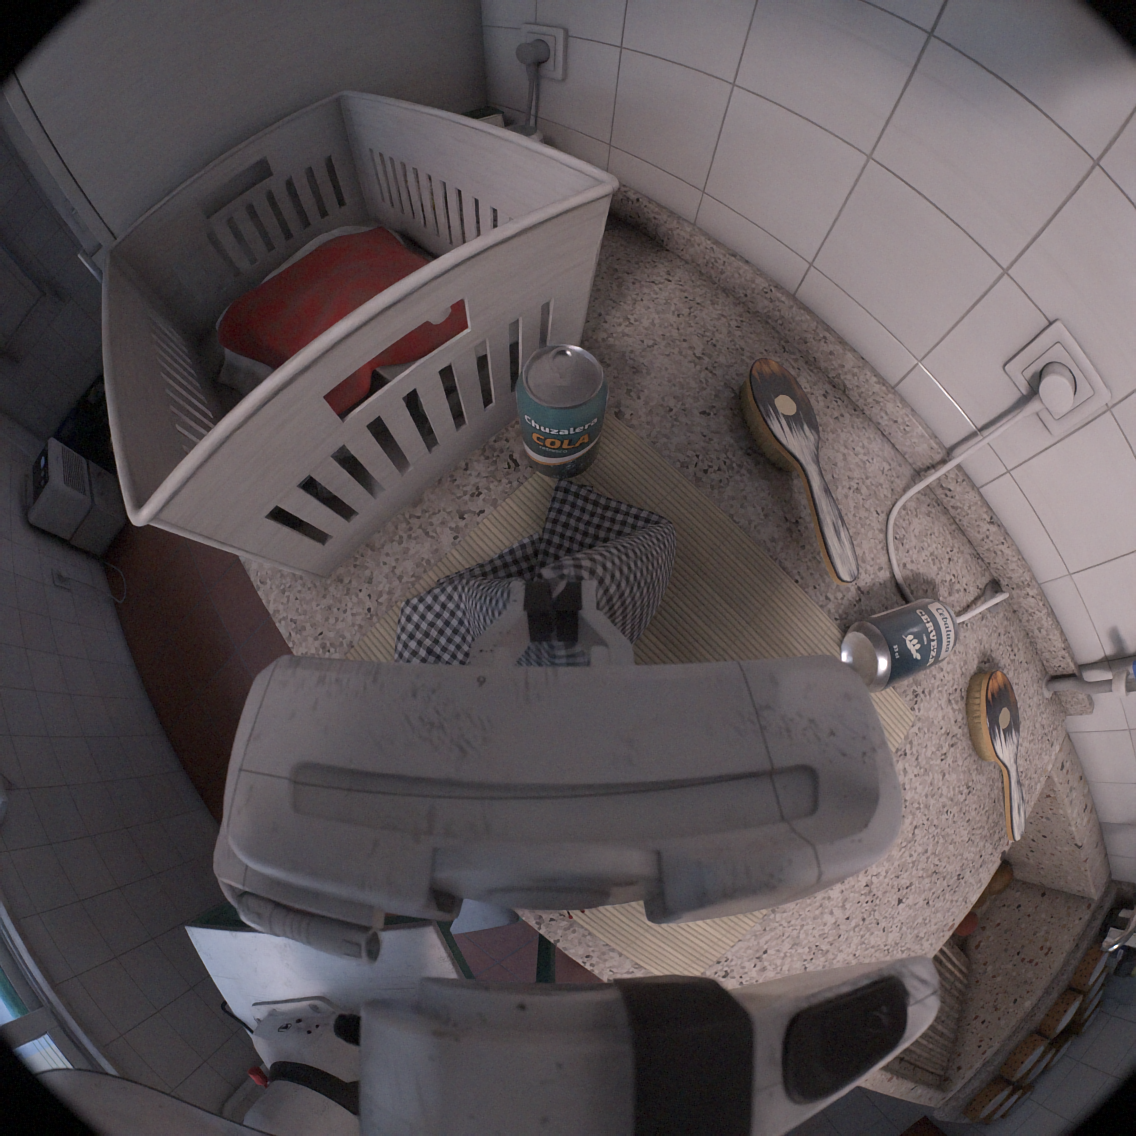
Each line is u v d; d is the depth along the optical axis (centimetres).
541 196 27.9
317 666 13.0
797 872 7.9
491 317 26.9
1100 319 15.5
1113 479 21.6
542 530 39.2
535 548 37.7
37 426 91.9
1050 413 25.0
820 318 42.3
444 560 38.1
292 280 36.4
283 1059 19.7
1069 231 13.3
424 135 29.5
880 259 31.1
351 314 18.6
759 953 30.6
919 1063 27.1
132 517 15.5
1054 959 28.0
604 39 27.7
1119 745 29.0
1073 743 38.4
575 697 12.7
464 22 30.0
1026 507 33.5
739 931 31.0
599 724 12.0
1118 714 28.6
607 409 42.9
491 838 9.8
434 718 12.0
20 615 62.1
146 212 23.5
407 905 8.2
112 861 52.7
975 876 32.0
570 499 38.5
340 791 10.3
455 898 10.8
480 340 28.2
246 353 38.0
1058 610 34.8
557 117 42.8
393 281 34.8
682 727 11.9
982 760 35.8
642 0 20.7
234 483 20.4
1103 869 31.1
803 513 41.4
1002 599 37.5
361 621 36.8
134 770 83.1
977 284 24.5
